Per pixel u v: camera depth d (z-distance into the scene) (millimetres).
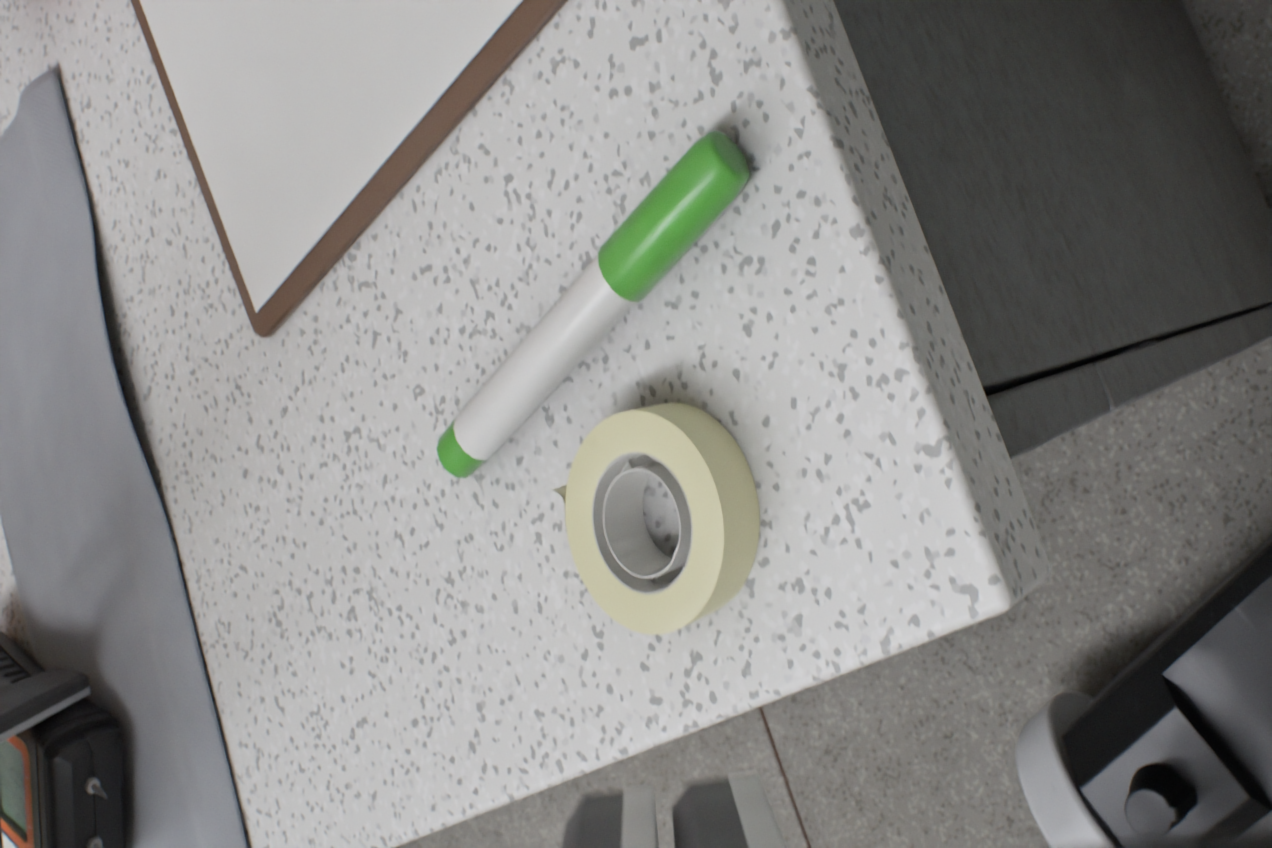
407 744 423
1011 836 1252
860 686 1339
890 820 1335
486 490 386
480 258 376
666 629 324
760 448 323
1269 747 918
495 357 377
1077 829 1007
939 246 361
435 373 394
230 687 484
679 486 323
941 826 1299
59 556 550
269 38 419
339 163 404
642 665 355
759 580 328
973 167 412
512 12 353
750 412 323
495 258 372
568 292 339
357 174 399
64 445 536
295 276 425
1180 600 1127
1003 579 289
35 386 546
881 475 302
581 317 335
